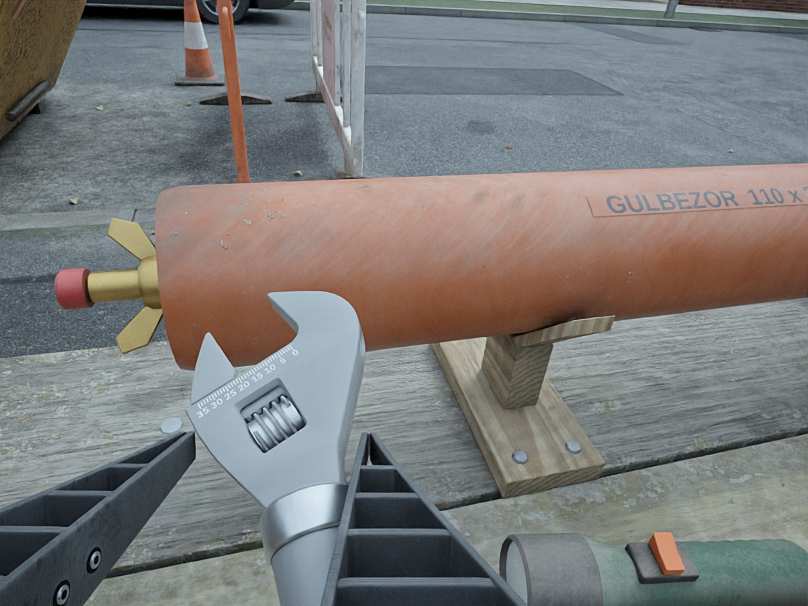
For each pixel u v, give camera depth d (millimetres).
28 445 392
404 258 297
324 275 286
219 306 274
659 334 563
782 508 394
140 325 308
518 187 332
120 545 111
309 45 5184
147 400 437
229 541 344
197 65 3689
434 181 329
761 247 363
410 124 3310
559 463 389
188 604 310
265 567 331
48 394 434
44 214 2031
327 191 305
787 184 380
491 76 4613
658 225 340
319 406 151
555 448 400
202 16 5901
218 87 3703
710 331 574
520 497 386
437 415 446
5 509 102
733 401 486
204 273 270
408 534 96
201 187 299
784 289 394
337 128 2575
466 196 319
